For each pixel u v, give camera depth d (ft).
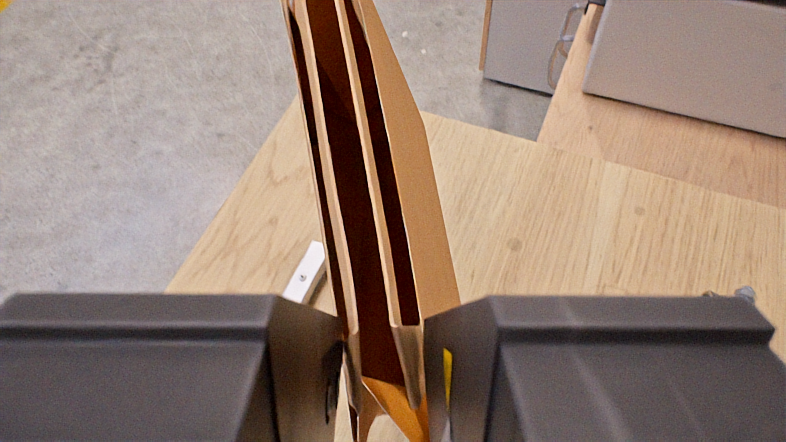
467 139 2.039
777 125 2.384
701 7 2.100
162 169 5.838
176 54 6.748
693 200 1.859
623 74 2.461
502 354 0.165
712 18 2.118
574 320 0.168
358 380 0.371
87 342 0.166
